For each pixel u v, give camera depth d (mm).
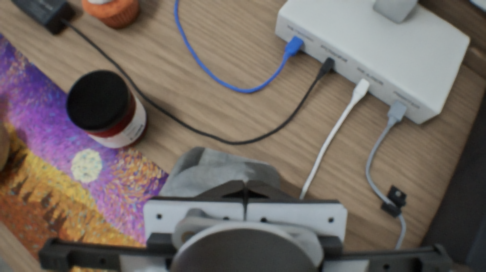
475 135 329
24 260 300
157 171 333
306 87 367
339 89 367
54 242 119
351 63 336
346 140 347
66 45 383
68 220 315
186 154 330
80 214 317
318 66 376
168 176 332
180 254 95
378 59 324
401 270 116
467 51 360
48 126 348
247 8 402
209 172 258
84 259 116
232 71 372
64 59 377
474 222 245
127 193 326
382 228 318
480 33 349
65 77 369
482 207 246
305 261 89
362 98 364
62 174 330
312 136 348
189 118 353
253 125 352
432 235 296
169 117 354
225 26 392
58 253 112
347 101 362
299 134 349
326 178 334
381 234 316
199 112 356
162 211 123
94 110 269
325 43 336
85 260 117
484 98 355
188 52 380
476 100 366
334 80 370
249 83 368
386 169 337
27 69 371
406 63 323
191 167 297
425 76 319
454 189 309
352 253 119
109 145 314
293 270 78
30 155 336
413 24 340
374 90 350
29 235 308
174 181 310
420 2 371
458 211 278
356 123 354
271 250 84
